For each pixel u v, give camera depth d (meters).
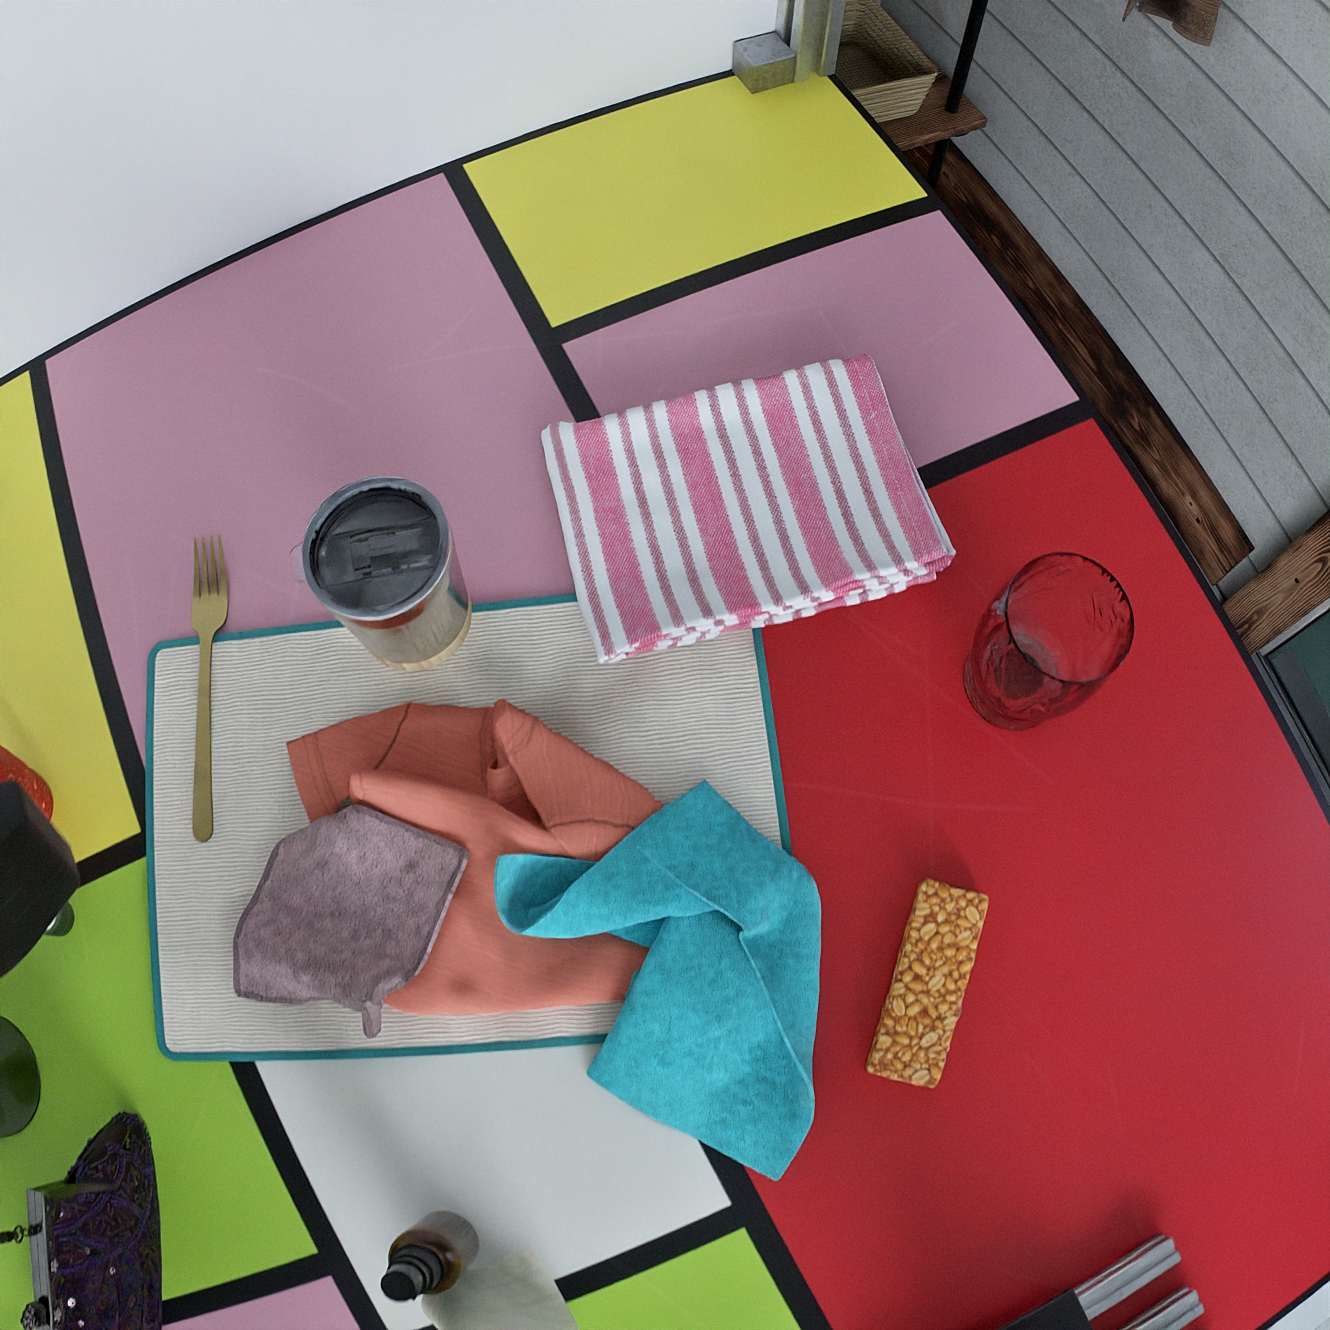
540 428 0.756
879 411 0.739
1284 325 1.241
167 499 0.741
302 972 0.615
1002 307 0.793
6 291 0.704
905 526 0.709
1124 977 0.644
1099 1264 0.586
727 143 0.841
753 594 0.697
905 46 1.505
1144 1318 0.565
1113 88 1.304
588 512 0.715
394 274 0.799
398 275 0.799
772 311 0.788
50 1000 0.632
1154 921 0.655
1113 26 1.227
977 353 0.779
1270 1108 0.614
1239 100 1.099
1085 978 0.644
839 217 0.817
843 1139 0.616
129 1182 0.563
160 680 0.698
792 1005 0.618
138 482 0.746
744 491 0.728
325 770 0.673
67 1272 0.489
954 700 0.699
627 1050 0.618
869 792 0.681
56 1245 0.486
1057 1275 0.585
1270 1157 0.603
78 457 0.753
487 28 0.720
